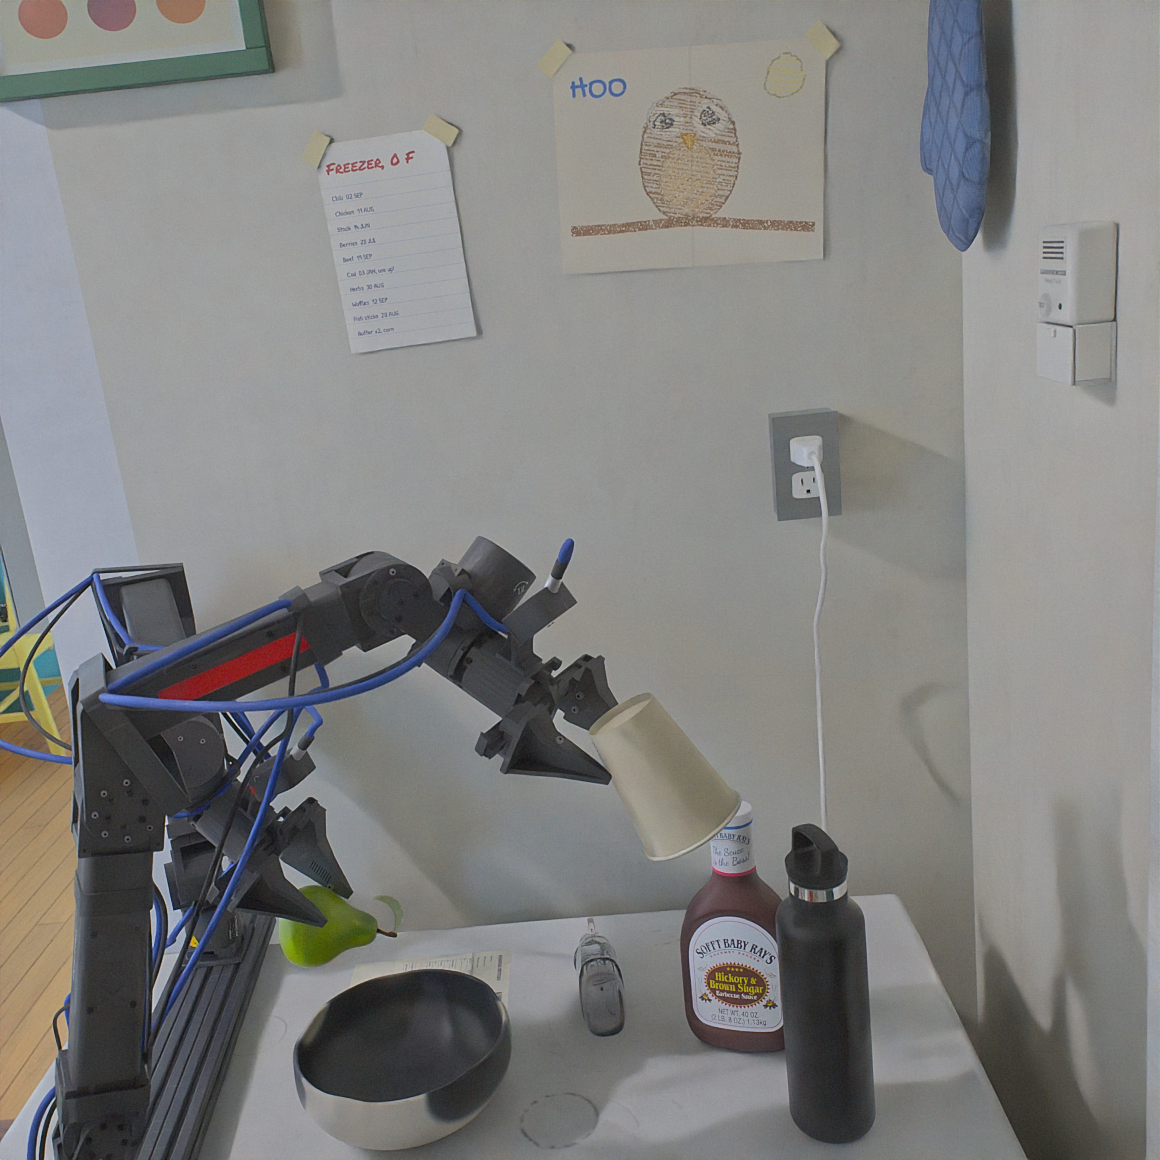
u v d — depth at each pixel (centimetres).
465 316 133.2
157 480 139.3
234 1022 126.9
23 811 402.8
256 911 109.6
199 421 137.3
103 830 88.6
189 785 104.8
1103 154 93.3
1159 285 86.0
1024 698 123.6
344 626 95.6
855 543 139.2
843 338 133.0
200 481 139.2
